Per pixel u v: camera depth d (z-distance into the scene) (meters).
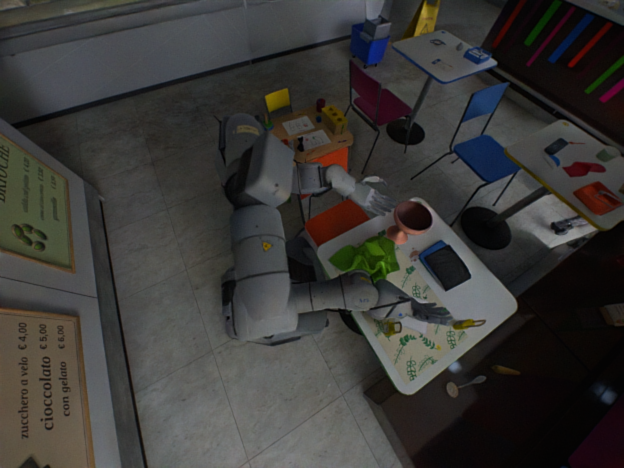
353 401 1.301
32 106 2.147
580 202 1.084
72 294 1.150
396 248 0.945
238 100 2.549
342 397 1.308
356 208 1.383
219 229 1.792
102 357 1.148
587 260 1.282
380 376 1.361
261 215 0.401
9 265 0.921
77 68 2.100
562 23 2.091
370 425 1.251
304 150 1.556
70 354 0.992
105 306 1.328
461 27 3.567
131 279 1.592
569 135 1.310
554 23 2.138
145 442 1.192
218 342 1.424
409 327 0.801
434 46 1.752
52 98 2.176
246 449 1.191
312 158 1.525
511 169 1.567
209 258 1.679
